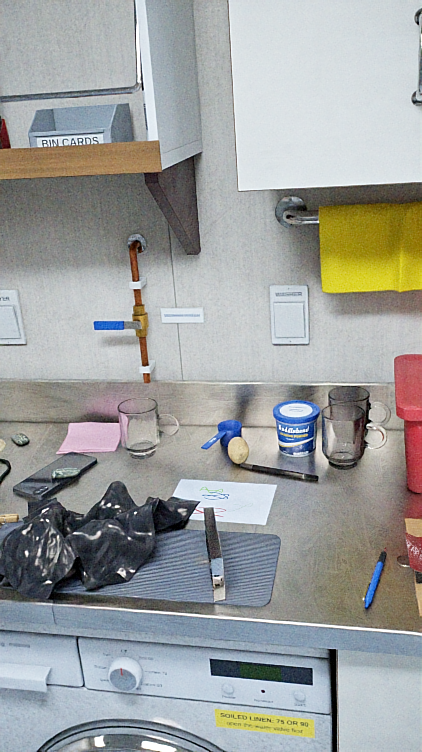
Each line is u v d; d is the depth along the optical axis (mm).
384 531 1136
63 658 1116
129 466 1393
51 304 1525
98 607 999
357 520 1169
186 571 1073
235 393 1493
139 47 1020
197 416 1531
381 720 1009
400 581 1022
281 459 1375
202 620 970
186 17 1211
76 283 1496
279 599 1004
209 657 1057
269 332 1453
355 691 999
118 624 1001
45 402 1592
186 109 1216
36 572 1076
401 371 1296
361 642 931
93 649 1097
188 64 1227
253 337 1464
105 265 1468
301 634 946
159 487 1311
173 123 1134
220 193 1368
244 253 1402
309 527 1160
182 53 1187
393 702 993
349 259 1281
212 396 1506
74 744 1146
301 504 1225
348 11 948
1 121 1157
